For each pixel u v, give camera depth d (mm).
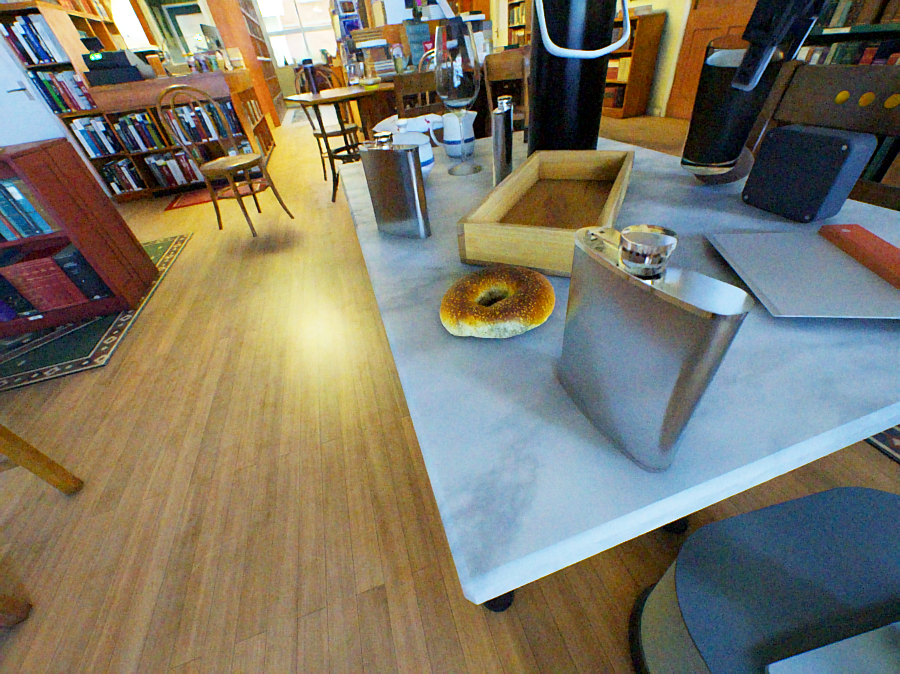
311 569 847
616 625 710
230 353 1536
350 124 3264
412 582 804
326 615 774
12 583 894
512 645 703
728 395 242
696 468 206
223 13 6160
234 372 1435
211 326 1718
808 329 282
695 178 562
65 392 1450
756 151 836
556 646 695
